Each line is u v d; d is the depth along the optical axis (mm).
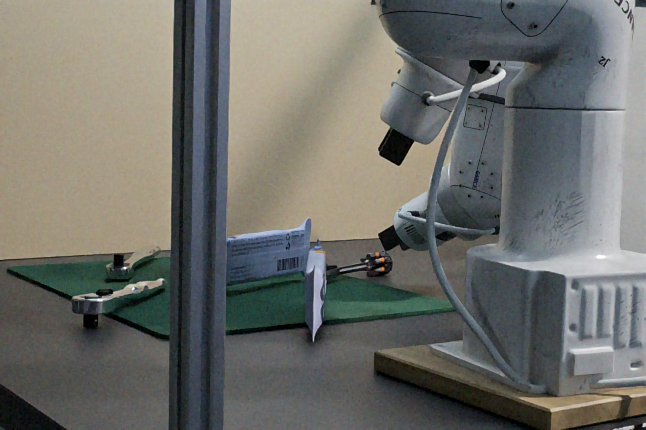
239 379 804
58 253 1350
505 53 761
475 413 733
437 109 934
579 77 753
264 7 1466
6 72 1297
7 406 761
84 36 1342
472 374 772
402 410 736
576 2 745
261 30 1467
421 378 790
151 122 1398
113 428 681
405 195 1614
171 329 555
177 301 550
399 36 751
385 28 760
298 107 1507
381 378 817
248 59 1461
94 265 1272
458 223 1136
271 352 889
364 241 1562
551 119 758
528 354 735
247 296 1106
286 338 941
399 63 1587
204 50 531
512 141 780
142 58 1384
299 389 782
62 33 1328
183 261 542
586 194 760
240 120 1463
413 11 732
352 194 1566
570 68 755
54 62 1326
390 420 713
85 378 796
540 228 767
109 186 1376
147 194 1404
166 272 1237
